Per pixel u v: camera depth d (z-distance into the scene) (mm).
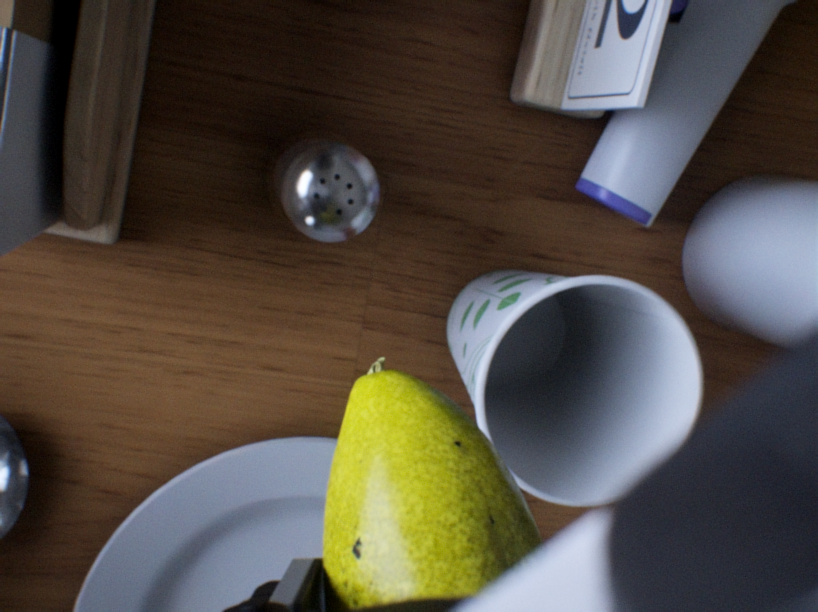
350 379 438
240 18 404
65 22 338
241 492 423
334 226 341
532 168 435
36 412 418
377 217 428
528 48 409
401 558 205
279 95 412
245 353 428
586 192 417
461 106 425
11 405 416
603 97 362
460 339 397
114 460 427
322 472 427
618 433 379
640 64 335
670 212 449
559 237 443
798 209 392
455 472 213
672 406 360
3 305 409
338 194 338
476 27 420
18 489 415
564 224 442
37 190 338
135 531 416
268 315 427
